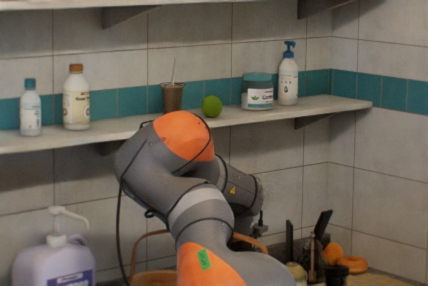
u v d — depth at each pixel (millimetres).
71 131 2985
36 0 2728
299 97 3651
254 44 3512
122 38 3195
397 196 3583
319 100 3595
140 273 3074
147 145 2592
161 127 2599
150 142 2591
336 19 3702
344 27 3680
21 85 3007
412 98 3504
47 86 3059
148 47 3256
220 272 2323
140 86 3255
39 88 3044
